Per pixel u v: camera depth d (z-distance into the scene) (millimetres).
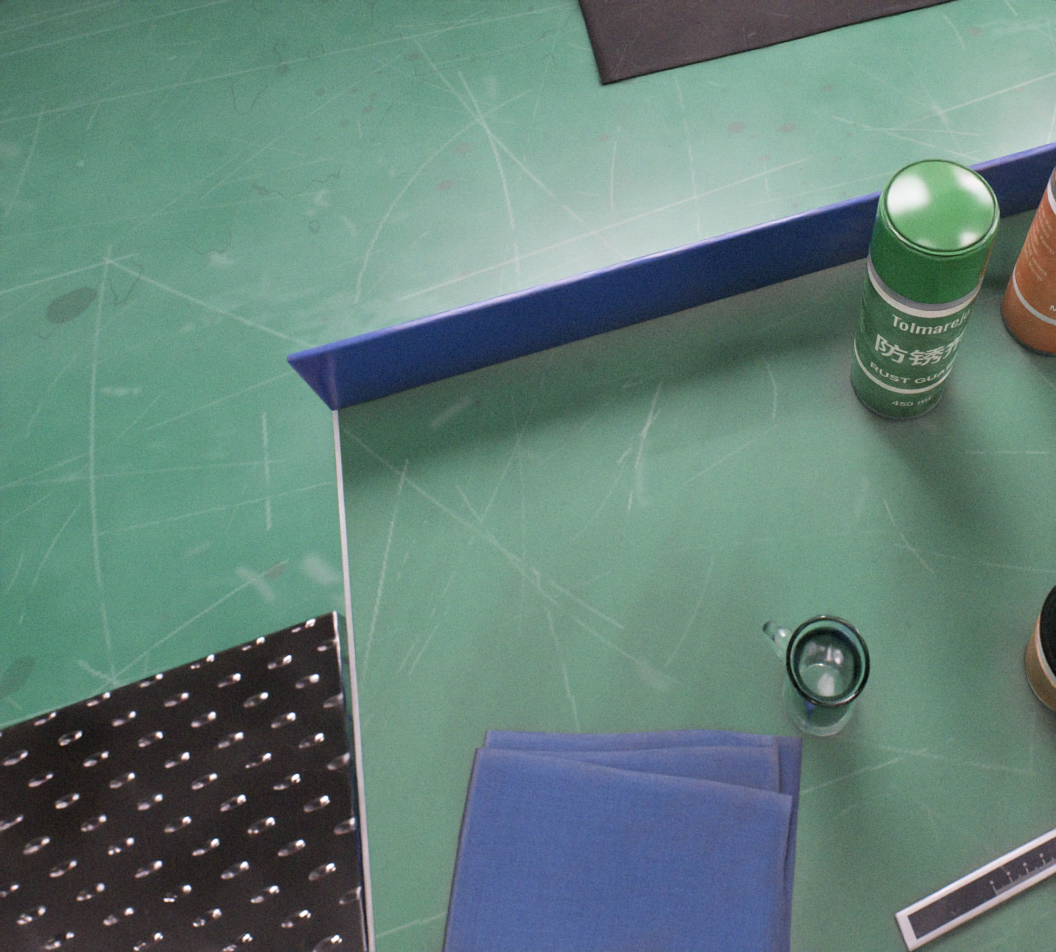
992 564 610
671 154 1831
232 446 1519
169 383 1584
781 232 674
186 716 856
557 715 567
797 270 723
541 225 1745
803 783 544
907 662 578
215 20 2069
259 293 1678
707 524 628
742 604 600
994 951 500
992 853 523
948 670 575
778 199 1765
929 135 1842
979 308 714
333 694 864
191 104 1933
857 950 501
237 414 1550
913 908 507
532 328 673
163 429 1539
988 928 505
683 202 1766
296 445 1518
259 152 1858
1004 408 669
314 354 618
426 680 579
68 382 1590
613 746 555
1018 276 660
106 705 863
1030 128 1845
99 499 1476
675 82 1935
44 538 1444
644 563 615
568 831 529
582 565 615
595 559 617
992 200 515
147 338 1633
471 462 656
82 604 1388
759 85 1925
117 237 1753
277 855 796
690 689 573
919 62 1950
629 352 700
